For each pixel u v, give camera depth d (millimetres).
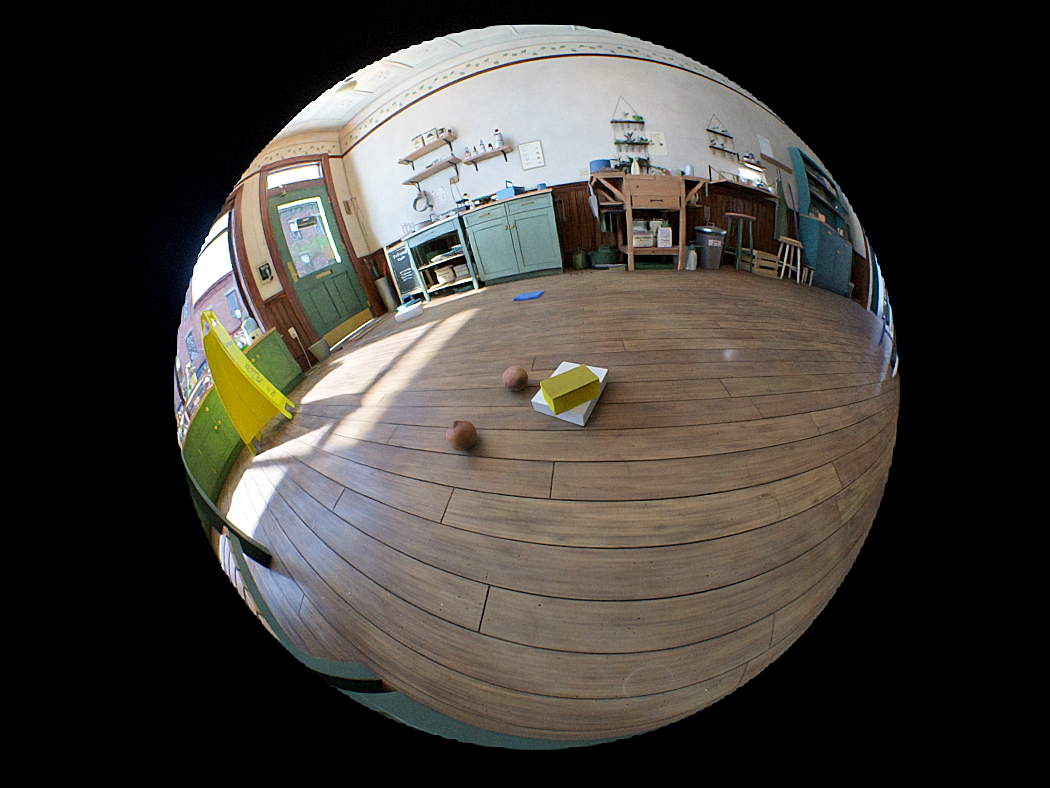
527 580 257
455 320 1343
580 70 645
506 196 1459
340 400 835
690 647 117
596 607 209
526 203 1468
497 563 283
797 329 595
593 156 1387
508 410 568
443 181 1675
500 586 253
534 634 189
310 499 399
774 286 1101
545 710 79
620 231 1789
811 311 710
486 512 359
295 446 613
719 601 155
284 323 1284
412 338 1270
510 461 442
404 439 548
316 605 167
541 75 748
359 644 134
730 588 162
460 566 282
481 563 285
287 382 1179
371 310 2456
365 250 2187
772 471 268
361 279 2207
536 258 1822
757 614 102
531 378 662
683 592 189
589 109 1022
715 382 490
